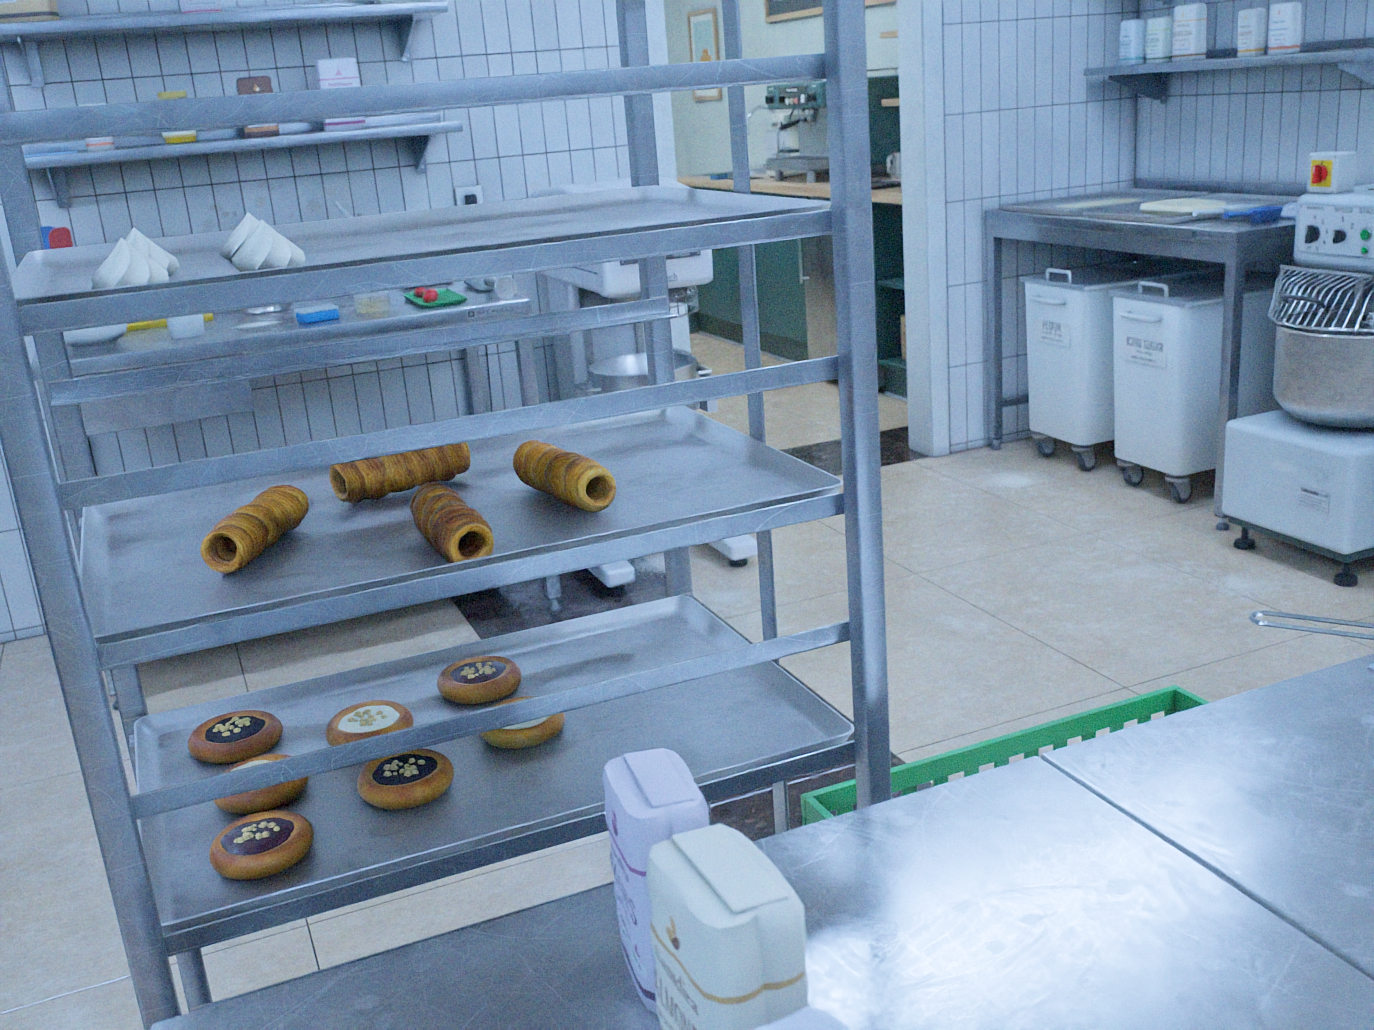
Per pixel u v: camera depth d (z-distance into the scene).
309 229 1.265
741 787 1.136
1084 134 4.950
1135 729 1.135
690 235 0.989
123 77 3.665
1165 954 0.849
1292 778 1.040
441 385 4.235
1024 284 5.016
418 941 1.520
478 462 1.329
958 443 5.084
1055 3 4.759
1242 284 3.815
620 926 0.870
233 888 1.043
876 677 1.133
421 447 0.951
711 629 1.456
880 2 6.422
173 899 1.035
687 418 1.409
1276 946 0.848
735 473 1.222
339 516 1.187
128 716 1.329
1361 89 4.108
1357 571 3.651
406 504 1.207
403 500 1.220
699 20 8.391
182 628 0.917
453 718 1.014
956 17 4.619
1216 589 3.606
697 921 0.656
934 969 0.852
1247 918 0.878
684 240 0.988
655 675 1.074
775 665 1.327
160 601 1.008
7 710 3.447
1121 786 1.048
